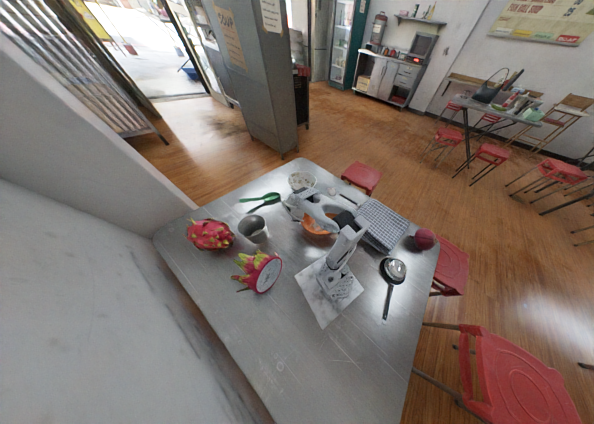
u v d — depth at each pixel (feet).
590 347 3.484
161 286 1.128
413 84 10.805
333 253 0.845
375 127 9.725
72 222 0.981
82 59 3.853
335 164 6.560
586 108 8.249
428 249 1.524
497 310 3.673
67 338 0.548
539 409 1.668
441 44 9.768
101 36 10.049
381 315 1.208
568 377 3.097
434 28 9.857
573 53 7.883
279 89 4.497
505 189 7.086
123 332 0.693
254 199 1.669
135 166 1.209
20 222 0.747
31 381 0.434
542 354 3.264
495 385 1.726
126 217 1.340
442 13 9.375
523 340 3.368
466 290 3.865
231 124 7.432
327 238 1.569
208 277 1.210
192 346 0.920
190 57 8.145
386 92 11.999
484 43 9.117
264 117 5.184
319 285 1.143
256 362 0.961
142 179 1.280
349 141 8.065
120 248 1.120
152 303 0.941
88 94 4.268
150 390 0.608
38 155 0.907
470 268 4.271
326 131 8.429
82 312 0.638
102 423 0.466
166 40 15.631
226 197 1.722
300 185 1.973
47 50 3.542
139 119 5.062
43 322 0.536
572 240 5.532
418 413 2.508
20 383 0.421
